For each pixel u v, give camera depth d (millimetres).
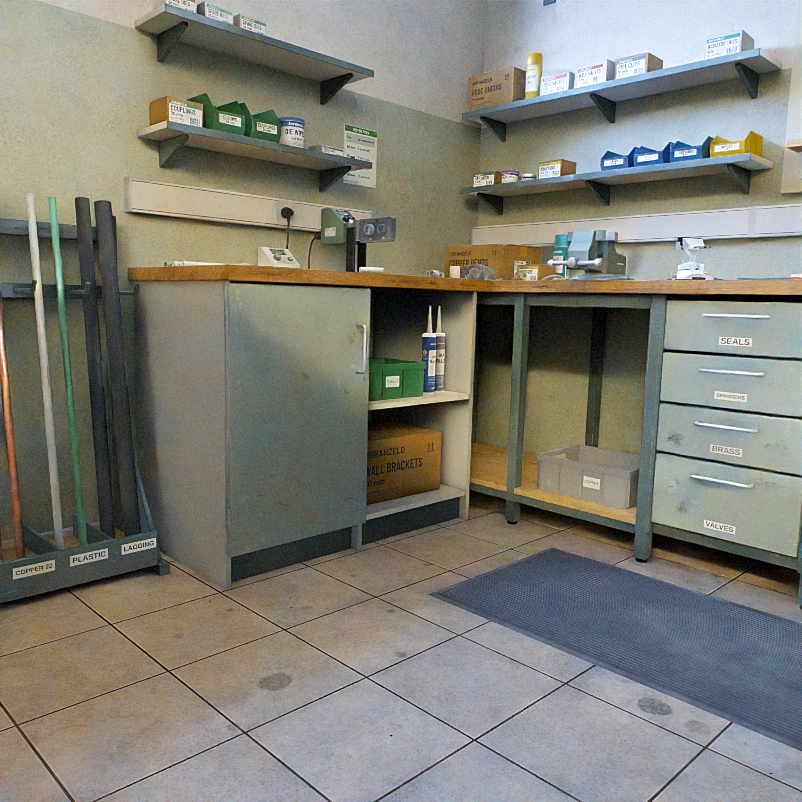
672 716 1429
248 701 1443
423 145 3106
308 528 2148
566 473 2523
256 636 1721
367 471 2436
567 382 3116
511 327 3308
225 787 1188
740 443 2037
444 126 3182
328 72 2586
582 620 1846
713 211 2588
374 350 2985
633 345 2885
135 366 2303
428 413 2790
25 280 2071
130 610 1845
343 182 2828
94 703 1422
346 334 2167
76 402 2208
